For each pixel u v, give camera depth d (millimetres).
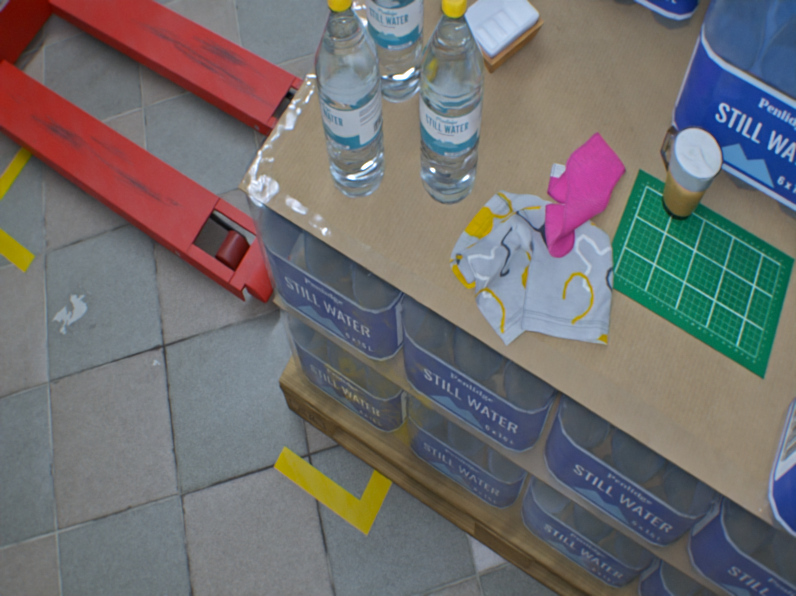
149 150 2184
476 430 1353
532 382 1382
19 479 1833
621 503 1184
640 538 1269
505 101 1217
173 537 1769
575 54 1248
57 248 2079
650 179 1150
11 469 1843
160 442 1857
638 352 1050
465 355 1406
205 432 1863
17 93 2187
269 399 1888
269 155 1197
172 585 1727
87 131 2116
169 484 1817
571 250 1104
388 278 1108
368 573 1723
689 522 1101
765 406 1012
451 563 1724
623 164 1152
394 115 1215
